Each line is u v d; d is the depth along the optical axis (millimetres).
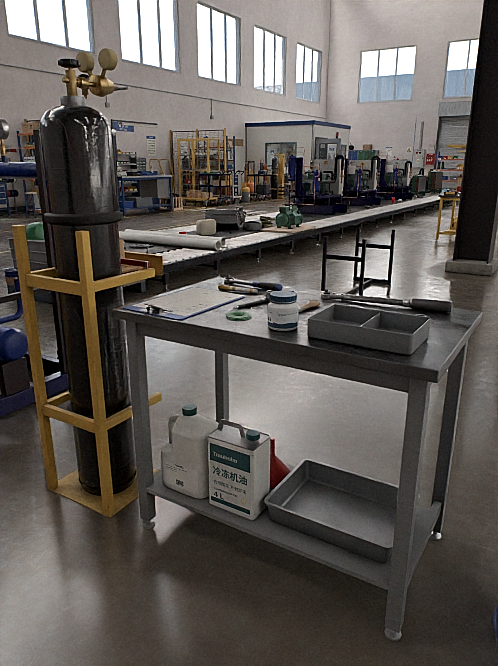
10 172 2772
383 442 2387
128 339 1622
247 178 17858
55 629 1429
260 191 17937
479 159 5830
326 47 25943
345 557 1457
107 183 1697
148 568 1644
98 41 14450
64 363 2897
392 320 1371
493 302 4786
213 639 1400
